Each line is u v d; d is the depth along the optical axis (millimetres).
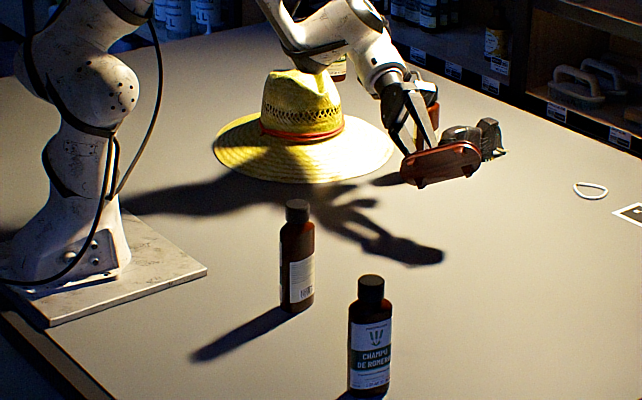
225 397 1835
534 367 1912
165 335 1988
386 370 1828
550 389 1859
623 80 3092
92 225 2094
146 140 2179
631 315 2053
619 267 2200
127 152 2640
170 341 1972
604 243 2281
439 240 2288
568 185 2506
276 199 2439
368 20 2355
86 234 2089
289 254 2001
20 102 2896
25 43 2061
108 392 1845
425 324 2023
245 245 2265
